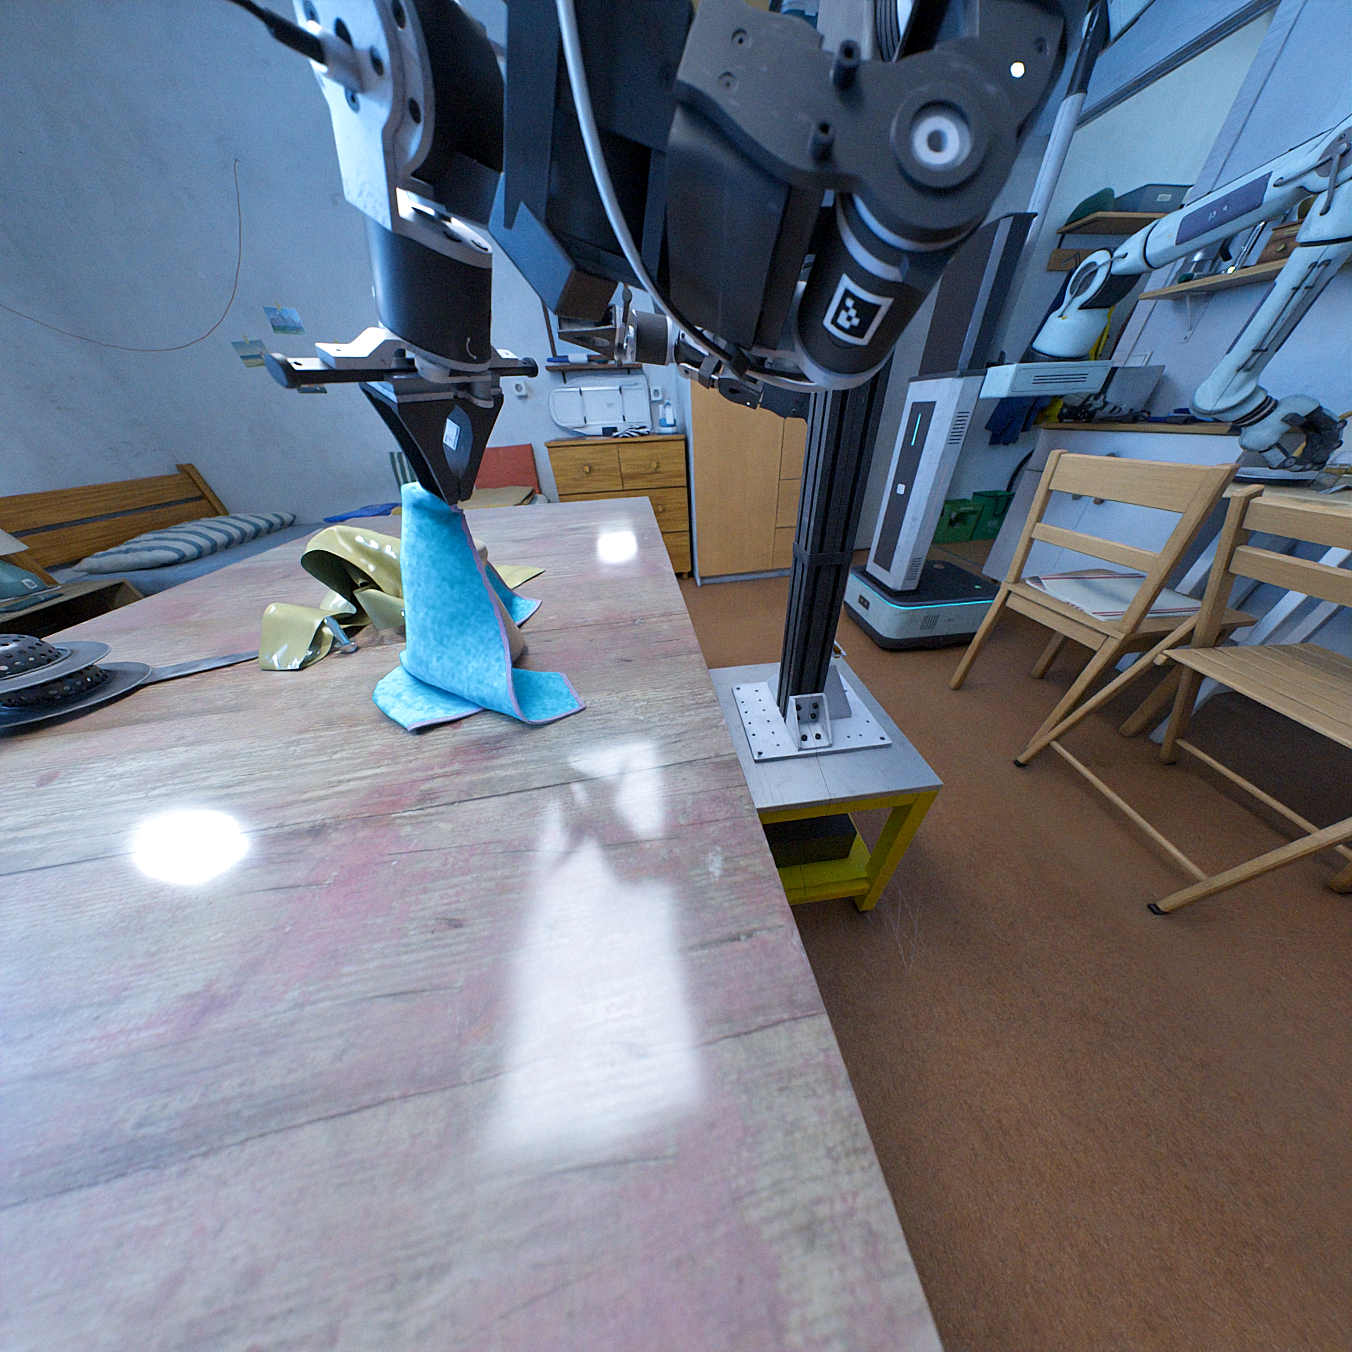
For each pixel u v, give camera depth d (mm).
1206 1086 609
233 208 1623
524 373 290
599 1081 146
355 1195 127
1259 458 1171
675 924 190
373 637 460
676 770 272
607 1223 121
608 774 271
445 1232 120
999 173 131
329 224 1690
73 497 1621
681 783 262
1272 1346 443
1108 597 1082
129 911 205
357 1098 145
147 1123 142
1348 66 1082
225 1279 115
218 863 226
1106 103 1614
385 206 164
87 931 198
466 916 197
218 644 460
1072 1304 468
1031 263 2204
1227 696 1373
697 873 211
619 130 142
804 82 126
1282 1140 563
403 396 214
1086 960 751
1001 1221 517
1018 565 1163
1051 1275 484
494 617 324
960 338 1156
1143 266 901
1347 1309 459
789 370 520
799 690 627
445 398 237
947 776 1129
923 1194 537
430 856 225
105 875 223
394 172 159
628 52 130
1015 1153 563
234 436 2041
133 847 237
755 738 637
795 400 540
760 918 191
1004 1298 472
